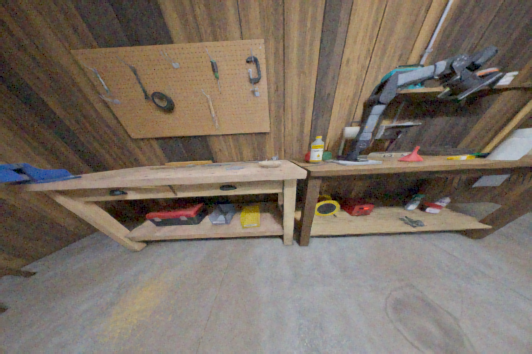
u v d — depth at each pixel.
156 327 0.522
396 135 0.921
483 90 0.696
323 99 0.819
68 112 0.835
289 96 0.808
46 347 0.482
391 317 0.518
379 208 1.123
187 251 0.919
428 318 0.510
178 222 0.927
